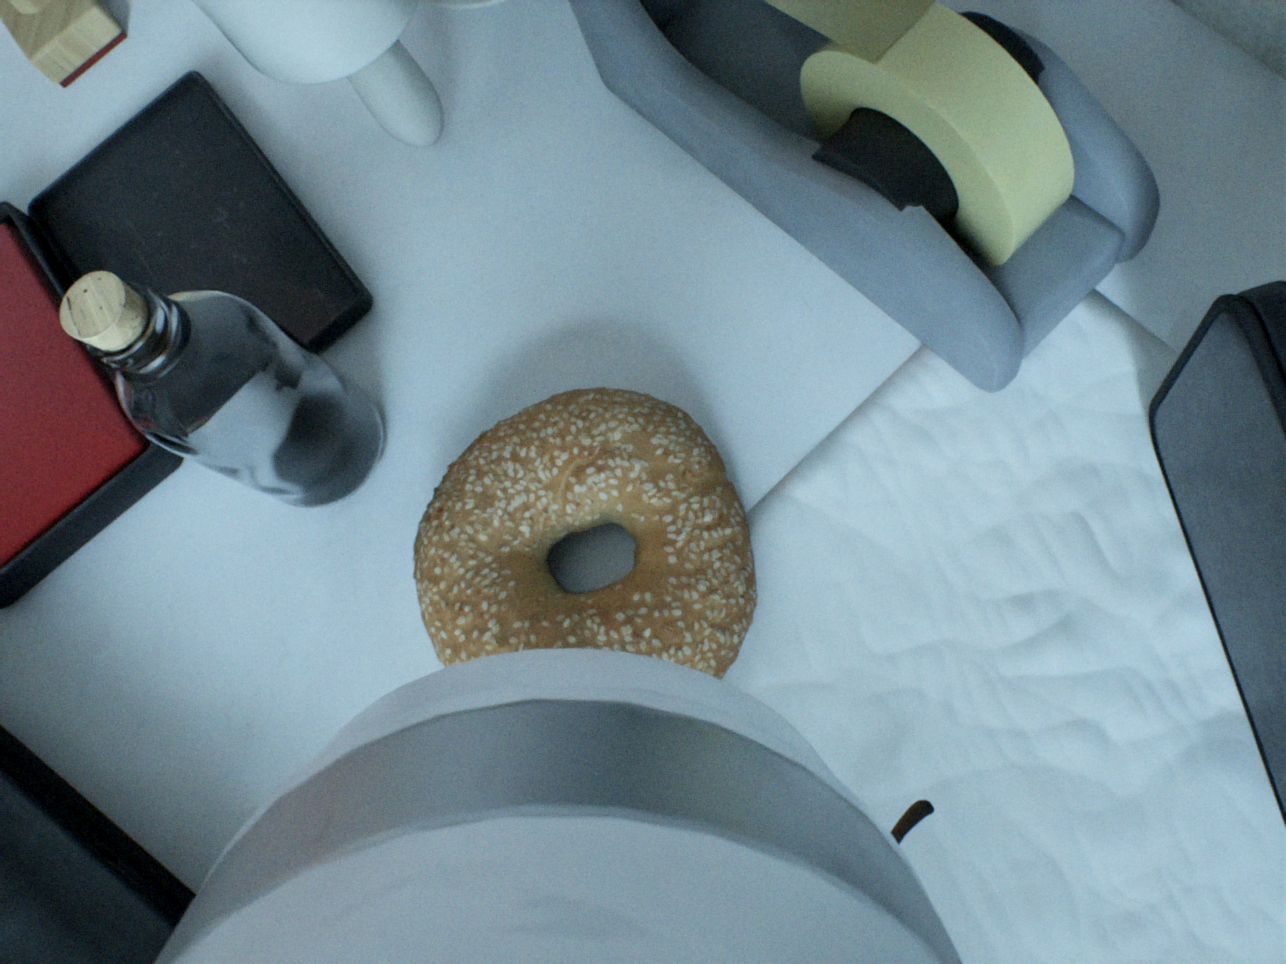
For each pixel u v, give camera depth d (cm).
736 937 6.9
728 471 29.8
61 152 38.1
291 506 32.4
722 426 30.2
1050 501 27.7
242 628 31.7
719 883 7.5
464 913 6.9
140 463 32.2
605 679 14.0
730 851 7.9
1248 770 25.2
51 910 26.9
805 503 29.0
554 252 32.7
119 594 32.9
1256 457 21.0
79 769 31.7
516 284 32.7
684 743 9.5
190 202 35.9
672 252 31.9
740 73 30.4
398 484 31.9
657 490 27.6
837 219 26.9
